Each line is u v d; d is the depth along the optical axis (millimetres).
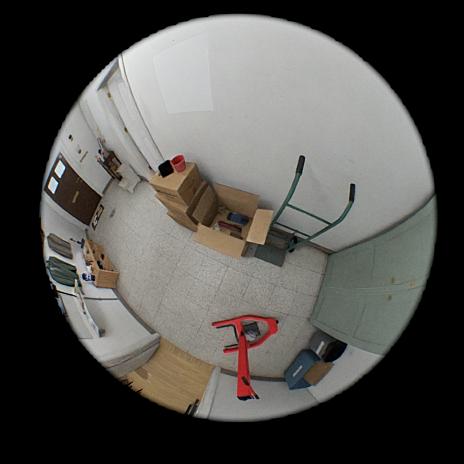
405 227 257
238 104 430
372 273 513
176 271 1342
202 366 778
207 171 1032
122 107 635
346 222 768
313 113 328
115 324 530
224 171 946
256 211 984
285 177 739
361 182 441
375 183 372
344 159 417
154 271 1325
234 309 1174
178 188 770
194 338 992
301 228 1201
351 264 839
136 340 572
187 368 726
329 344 574
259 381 584
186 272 1342
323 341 689
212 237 890
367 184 419
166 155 1021
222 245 863
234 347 956
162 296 1199
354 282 683
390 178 268
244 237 1127
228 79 314
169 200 980
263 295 1234
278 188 860
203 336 1014
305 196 795
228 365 815
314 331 962
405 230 254
